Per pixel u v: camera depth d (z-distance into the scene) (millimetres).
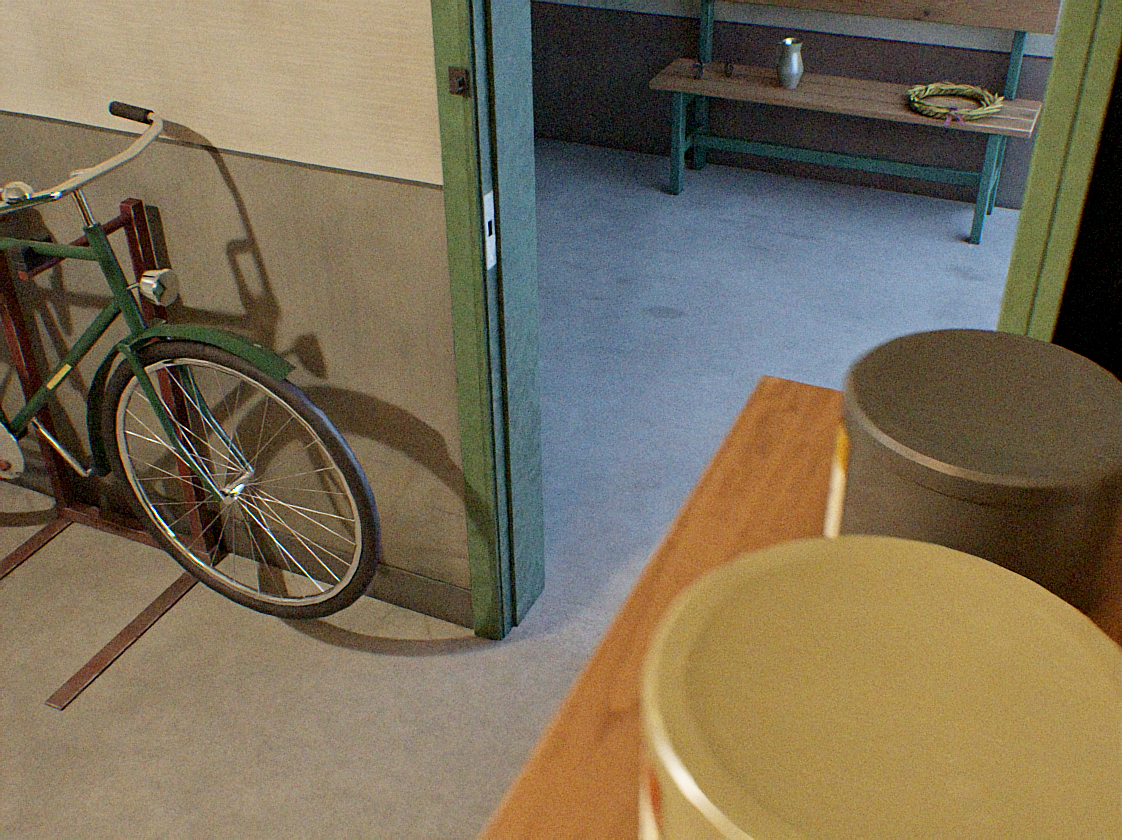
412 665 2803
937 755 257
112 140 2590
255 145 2433
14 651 2858
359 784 2519
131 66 2464
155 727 2656
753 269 4463
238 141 2446
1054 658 280
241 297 2666
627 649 396
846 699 270
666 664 278
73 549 3169
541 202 4996
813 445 492
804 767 254
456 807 2468
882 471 377
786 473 476
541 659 2813
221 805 2479
